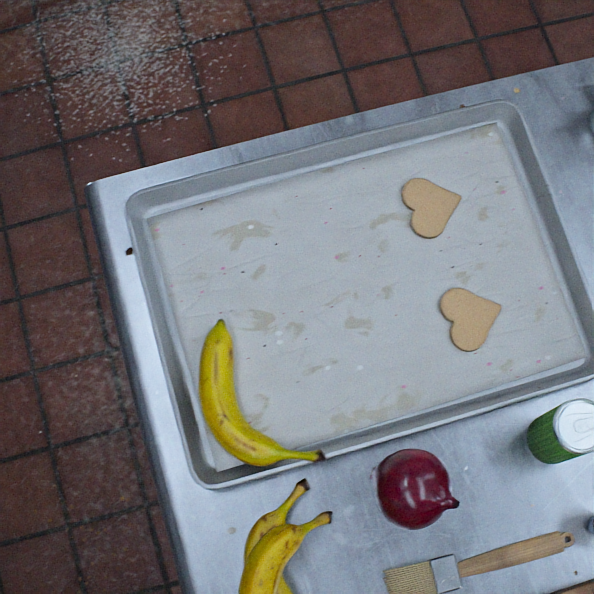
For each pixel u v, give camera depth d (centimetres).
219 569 91.3
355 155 102.8
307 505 93.1
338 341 97.1
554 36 209.1
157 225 100.3
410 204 100.3
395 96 204.4
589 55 208.0
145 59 206.3
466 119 103.1
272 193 101.4
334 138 103.6
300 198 101.3
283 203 101.1
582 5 211.5
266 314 97.8
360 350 96.9
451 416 93.3
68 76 205.1
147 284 96.6
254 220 100.5
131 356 97.2
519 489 93.6
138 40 207.6
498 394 95.8
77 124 202.0
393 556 91.8
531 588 91.0
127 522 179.8
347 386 95.9
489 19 210.0
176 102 203.5
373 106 203.7
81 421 184.9
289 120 202.6
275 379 96.0
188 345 96.9
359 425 94.8
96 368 187.8
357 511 93.0
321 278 98.9
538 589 91.0
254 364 96.4
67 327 190.0
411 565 90.8
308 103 203.7
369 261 99.5
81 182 198.4
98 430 184.5
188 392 95.8
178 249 99.6
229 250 99.6
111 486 181.6
